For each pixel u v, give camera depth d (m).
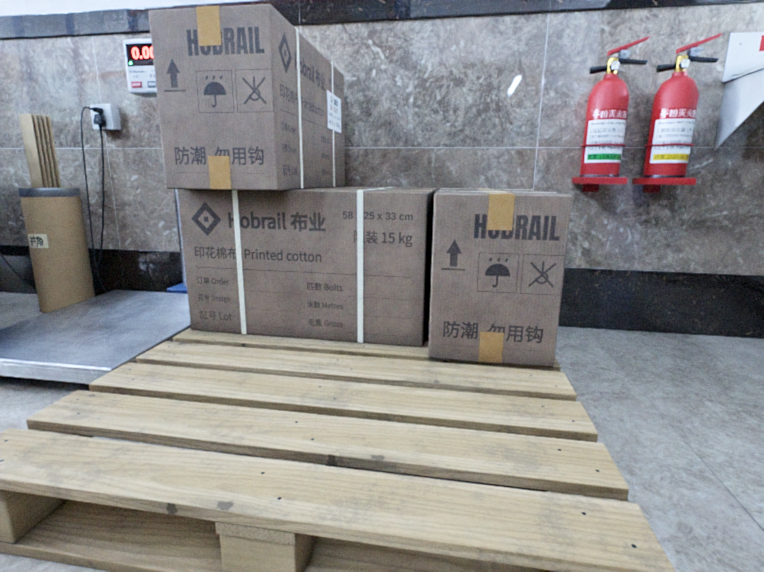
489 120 1.428
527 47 1.362
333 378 0.864
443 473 0.588
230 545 0.521
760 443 0.859
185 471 0.572
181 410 0.722
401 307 0.990
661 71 1.253
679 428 0.909
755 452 0.830
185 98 0.902
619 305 1.487
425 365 0.907
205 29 0.863
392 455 0.610
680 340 1.415
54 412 0.712
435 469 0.589
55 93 1.662
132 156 1.668
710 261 1.413
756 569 0.579
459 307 0.905
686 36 1.286
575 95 1.370
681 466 0.787
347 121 1.504
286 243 1.003
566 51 1.346
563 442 0.645
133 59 1.448
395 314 0.996
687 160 1.265
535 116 1.402
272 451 0.627
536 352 0.900
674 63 1.243
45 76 1.653
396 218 0.946
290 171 0.977
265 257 1.020
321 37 1.457
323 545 0.588
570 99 1.374
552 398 0.798
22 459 0.593
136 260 1.763
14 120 1.717
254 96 0.878
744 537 0.631
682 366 1.215
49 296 1.604
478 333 0.911
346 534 0.485
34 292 1.883
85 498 0.539
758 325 1.427
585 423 0.696
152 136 1.636
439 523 0.490
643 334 1.468
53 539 0.593
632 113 1.355
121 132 1.653
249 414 0.712
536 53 1.361
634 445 0.848
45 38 1.619
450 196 0.857
